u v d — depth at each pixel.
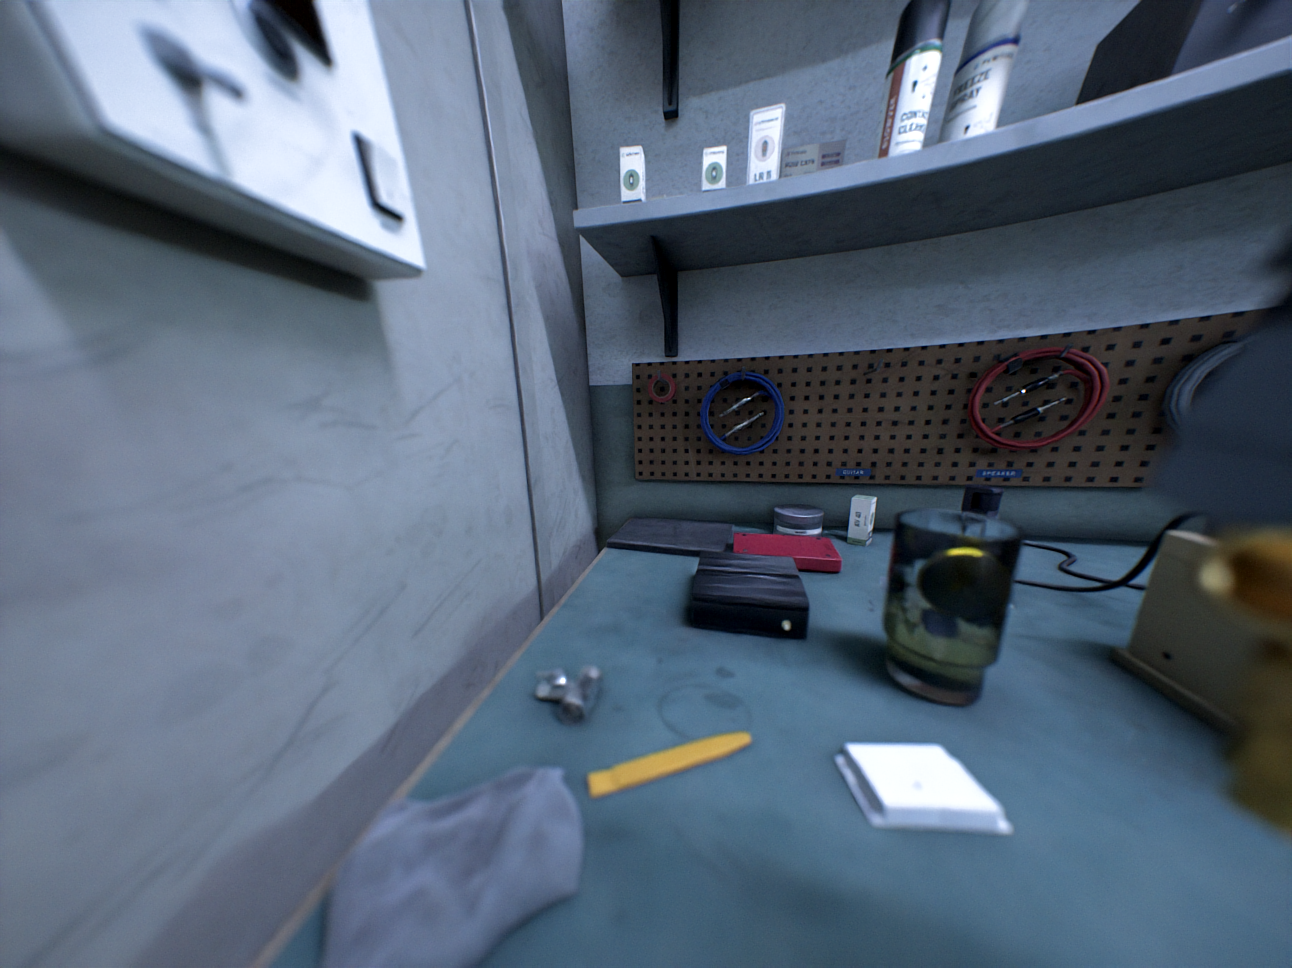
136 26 0.192
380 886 0.221
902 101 0.507
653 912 0.220
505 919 0.213
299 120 0.242
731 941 0.210
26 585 0.204
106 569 0.221
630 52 0.698
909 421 0.718
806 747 0.309
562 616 0.496
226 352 0.259
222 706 0.265
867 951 0.209
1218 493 0.125
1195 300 0.634
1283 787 0.130
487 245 0.500
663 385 0.796
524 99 0.586
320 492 0.310
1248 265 0.619
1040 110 0.617
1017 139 0.447
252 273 0.272
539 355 0.632
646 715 0.341
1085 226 0.634
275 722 0.292
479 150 0.488
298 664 0.302
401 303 0.377
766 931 0.214
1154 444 0.663
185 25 0.205
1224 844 0.270
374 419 0.351
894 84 0.511
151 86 0.193
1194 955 0.224
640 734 0.323
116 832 0.236
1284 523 0.114
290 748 0.303
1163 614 0.379
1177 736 0.336
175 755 0.250
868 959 0.207
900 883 0.234
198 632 0.252
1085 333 0.645
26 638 0.205
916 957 0.209
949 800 0.260
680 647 0.429
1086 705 0.358
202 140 0.204
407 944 0.191
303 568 0.301
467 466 0.469
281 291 0.286
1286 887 0.255
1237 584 0.130
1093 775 0.300
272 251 0.283
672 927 0.215
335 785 0.337
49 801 0.217
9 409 0.199
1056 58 0.606
